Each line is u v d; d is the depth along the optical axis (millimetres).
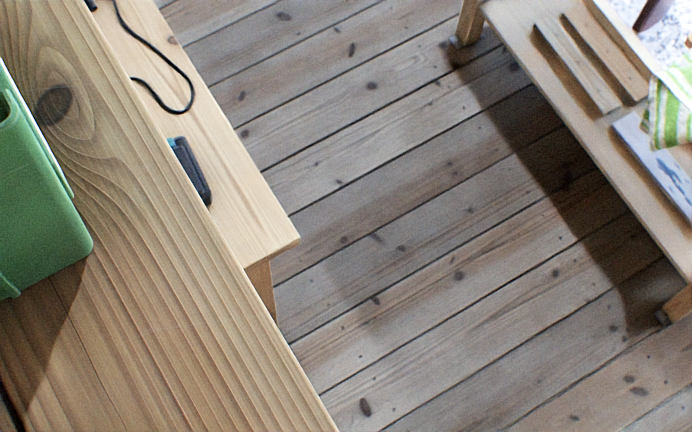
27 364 378
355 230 2355
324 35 2565
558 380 2228
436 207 2385
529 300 2300
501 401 2205
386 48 2555
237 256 1422
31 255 363
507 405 2202
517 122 2482
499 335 2264
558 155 2450
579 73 2291
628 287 2320
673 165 2207
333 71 2524
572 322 2282
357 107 2485
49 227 351
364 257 2329
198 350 382
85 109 422
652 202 2190
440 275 2317
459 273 2321
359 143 2446
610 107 2258
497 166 2433
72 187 407
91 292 390
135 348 382
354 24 2581
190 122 1504
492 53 2559
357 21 2585
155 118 1505
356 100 2493
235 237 1433
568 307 2296
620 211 2395
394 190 2399
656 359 2254
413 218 2372
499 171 2428
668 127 1780
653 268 2340
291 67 2525
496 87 2520
